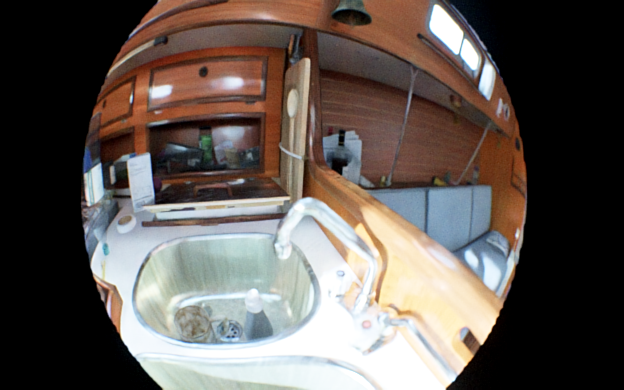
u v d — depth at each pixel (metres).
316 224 0.555
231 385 0.203
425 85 0.961
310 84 0.545
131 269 0.283
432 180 1.432
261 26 0.511
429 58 0.649
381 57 0.714
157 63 0.566
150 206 0.445
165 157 0.747
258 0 0.412
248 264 0.501
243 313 0.444
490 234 1.262
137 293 0.241
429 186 1.190
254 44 0.689
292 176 0.647
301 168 0.595
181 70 0.618
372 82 1.202
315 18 0.498
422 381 0.145
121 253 0.310
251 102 0.771
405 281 0.248
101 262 0.229
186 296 0.434
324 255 0.432
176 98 0.650
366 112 1.229
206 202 0.502
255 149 0.916
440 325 0.172
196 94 0.678
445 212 1.106
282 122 0.766
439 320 0.176
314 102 0.552
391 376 0.174
